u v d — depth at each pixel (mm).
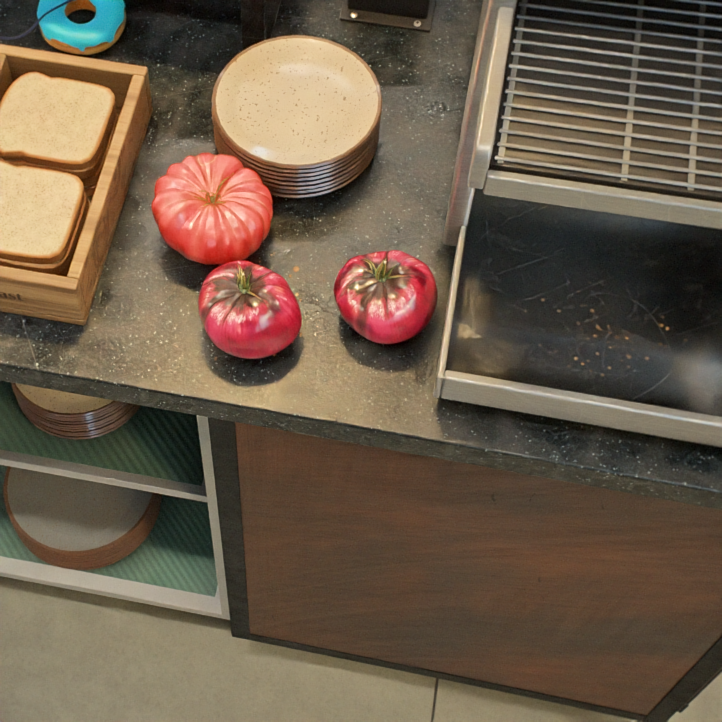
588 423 1131
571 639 1603
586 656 1644
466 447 1153
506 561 1435
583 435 1155
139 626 2000
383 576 1553
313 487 1370
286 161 1237
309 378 1187
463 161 1117
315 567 1575
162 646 1984
